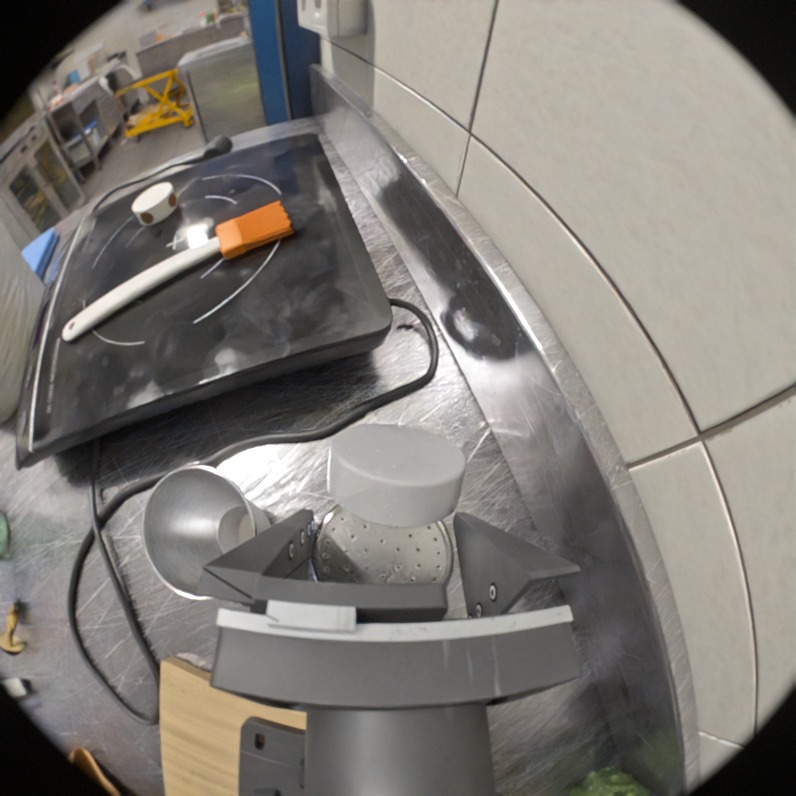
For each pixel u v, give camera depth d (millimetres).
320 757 55
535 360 167
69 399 173
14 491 193
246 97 1072
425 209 219
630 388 132
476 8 94
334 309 208
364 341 208
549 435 176
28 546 177
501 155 150
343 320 205
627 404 137
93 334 193
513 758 154
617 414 145
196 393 192
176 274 211
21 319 211
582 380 157
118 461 221
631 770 120
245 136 405
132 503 210
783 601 56
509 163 148
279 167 269
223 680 59
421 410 253
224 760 128
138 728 134
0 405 201
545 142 119
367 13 176
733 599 83
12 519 182
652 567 123
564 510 180
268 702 82
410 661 71
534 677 66
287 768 127
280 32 276
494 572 120
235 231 217
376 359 266
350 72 273
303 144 287
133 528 203
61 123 1165
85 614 168
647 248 98
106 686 141
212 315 202
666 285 96
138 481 211
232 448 227
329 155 377
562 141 110
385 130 238
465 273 203
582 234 127
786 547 60
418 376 263
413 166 215
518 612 202
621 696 143
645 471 135
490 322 197
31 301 232
